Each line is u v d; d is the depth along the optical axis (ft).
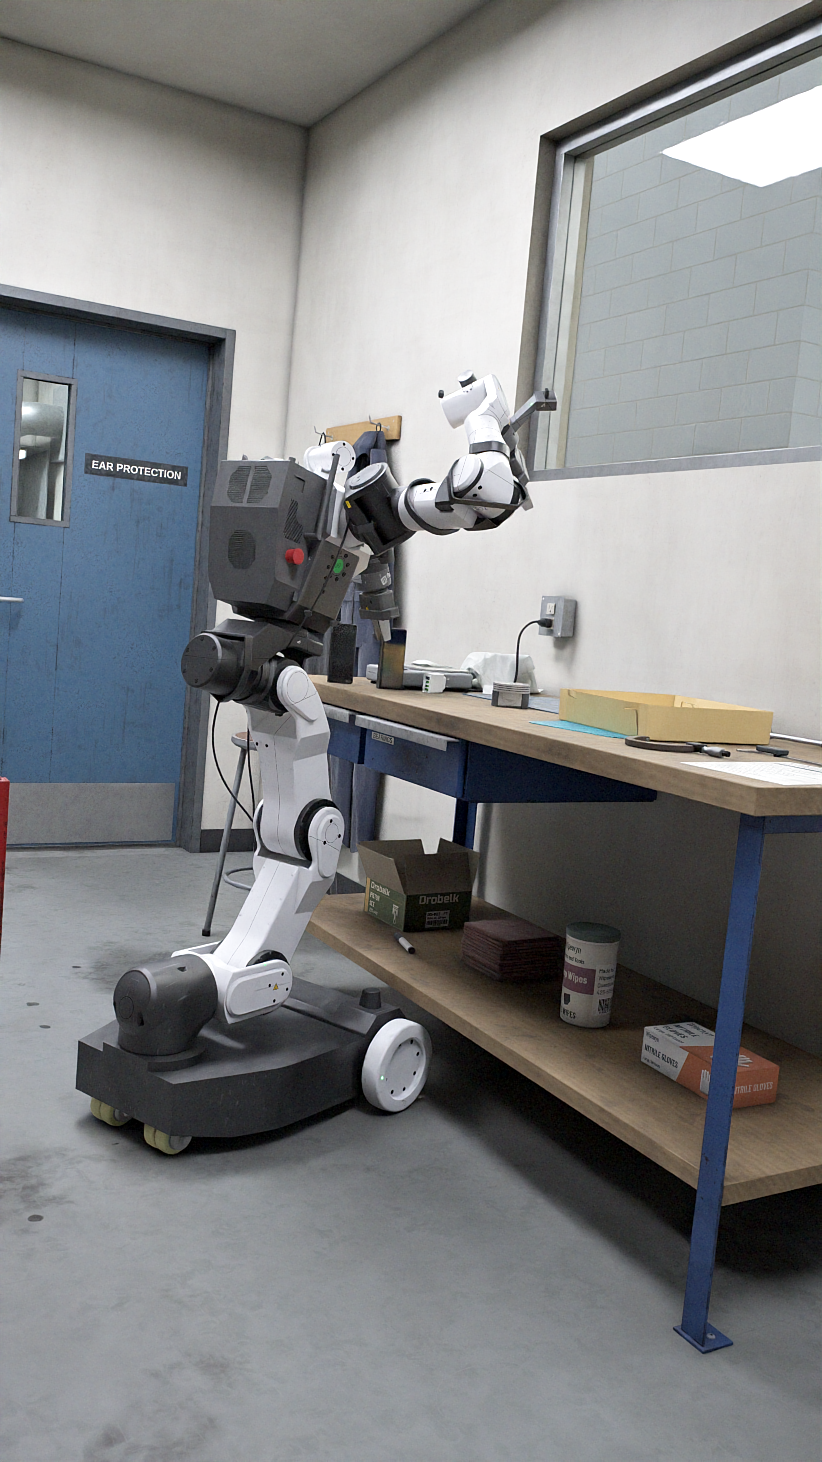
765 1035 8.540
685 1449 5.492
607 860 10.426
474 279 12.513
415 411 13.510
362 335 14.679
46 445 28.802
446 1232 7.209
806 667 8.579
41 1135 7.994
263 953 8.550
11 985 10.810
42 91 14.535
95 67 14.793
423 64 13.549
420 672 10.295
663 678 9.869
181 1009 7.930
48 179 14.697
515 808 11.638
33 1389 5.513
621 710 7.833
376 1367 5.885
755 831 6.030
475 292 12.490
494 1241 7.154
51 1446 5.164
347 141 15.169
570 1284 6.765
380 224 14.346
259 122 15.874
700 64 9.817
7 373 15.239
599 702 8.064
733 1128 6.898
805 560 8.611
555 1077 7.433
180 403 16.365
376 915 10.775
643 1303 6.640
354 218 14.945
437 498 7.498
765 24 9.080
